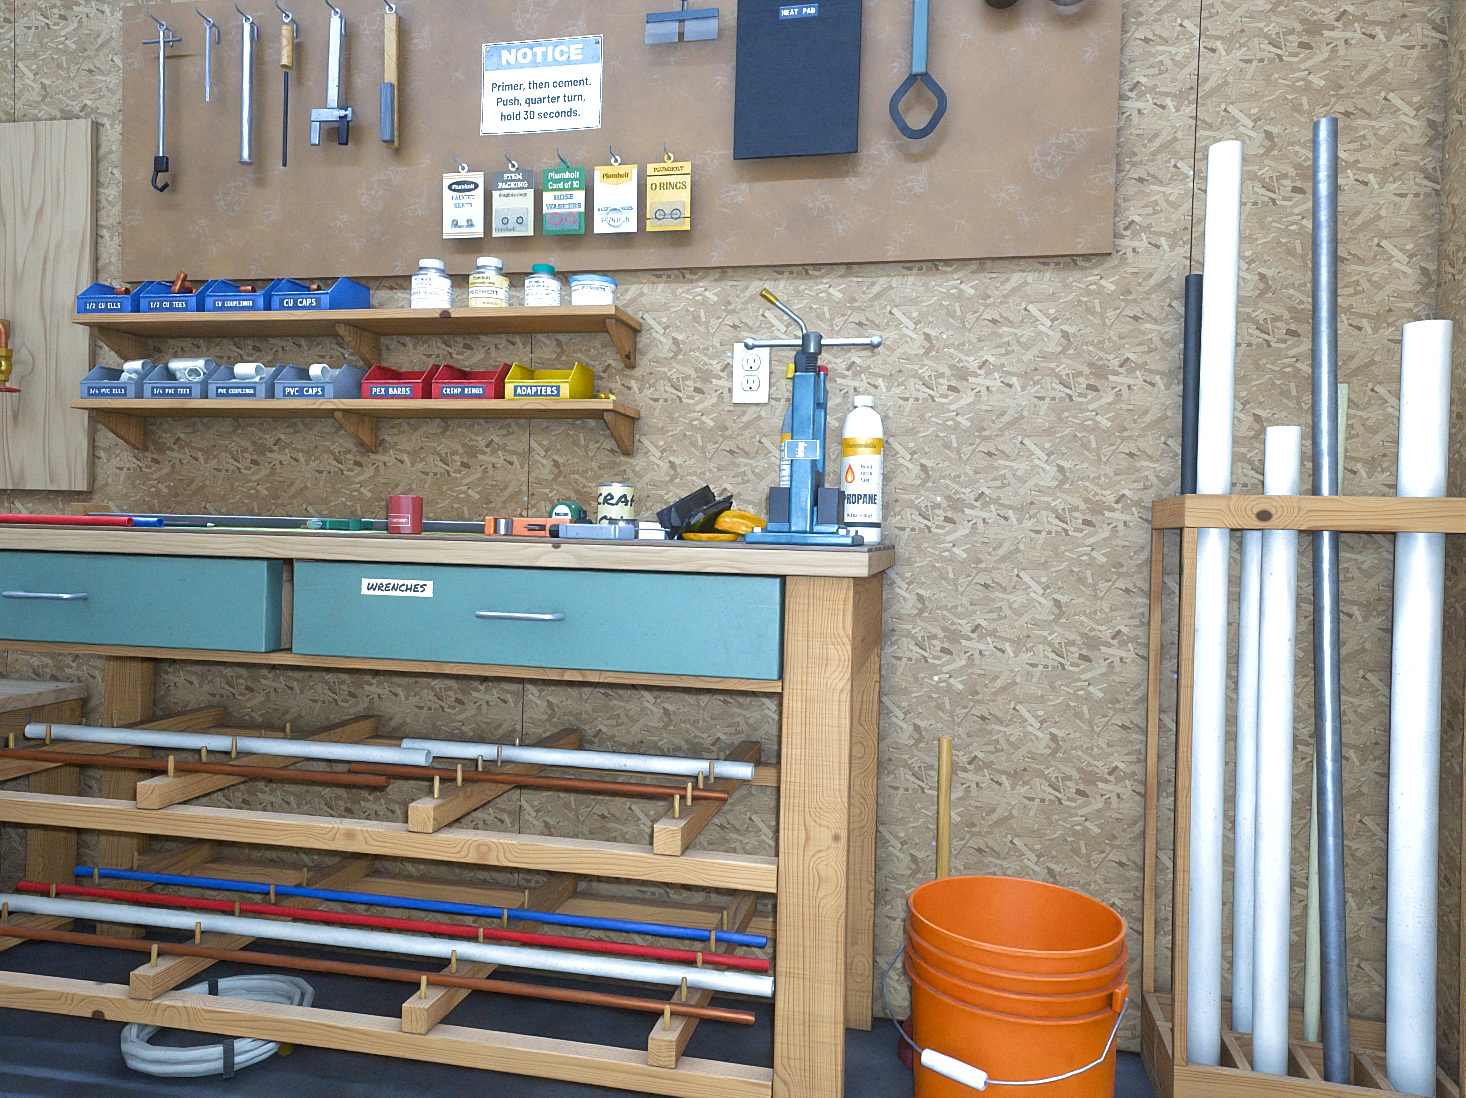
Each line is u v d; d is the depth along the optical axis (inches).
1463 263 63.98
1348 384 63.95
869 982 73.53
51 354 89.39
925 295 74.37
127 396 81.34
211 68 85.91
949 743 69.49
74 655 89.83
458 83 81.24
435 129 81.67
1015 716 73.06
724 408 77.55
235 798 86.51
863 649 59.04
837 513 55.43
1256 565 66.33
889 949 74.98
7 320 90.00
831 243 74.99
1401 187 67.93
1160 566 70.23
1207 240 62.87
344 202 83.38
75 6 89.62
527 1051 55.75
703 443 77.91
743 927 71.58
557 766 78.56
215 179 85.88
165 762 63.88
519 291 81.07
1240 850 66.82
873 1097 65.06
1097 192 71.09
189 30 86.33
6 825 91.27
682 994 58.41
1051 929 62.15
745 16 75.11
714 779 64.54
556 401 73.53
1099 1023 53.45
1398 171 67.97
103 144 89.10
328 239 83.70
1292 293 69.27
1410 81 67.84
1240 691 67.00
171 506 87.80
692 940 78.13
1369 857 68.35
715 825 77.74
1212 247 62.49
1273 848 61.55
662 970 60.26
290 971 81.27
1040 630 72.69
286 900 72.63
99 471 89.29
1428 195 67.61
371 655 57.00
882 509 75.04
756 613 52.37
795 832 52.59
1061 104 71.60
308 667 85.07
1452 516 57.86
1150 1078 67.64
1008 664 73.16
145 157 87.28
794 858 52.60
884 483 75.00
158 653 60.69
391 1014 74.46
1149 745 70.40
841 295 75.66
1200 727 62.56
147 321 80.72
